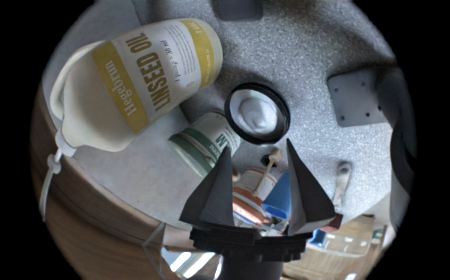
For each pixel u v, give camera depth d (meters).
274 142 0.167
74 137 0.062
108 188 0.221
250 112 0.170
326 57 0.072
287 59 0.107
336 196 0.174
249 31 0.104
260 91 0.123
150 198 0.337
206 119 0.240
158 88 0.105
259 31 0.097
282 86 0.139
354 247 0.485
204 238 0.066
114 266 0.098
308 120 0.146
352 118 0.085
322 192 0.054
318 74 0.094
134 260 0.192
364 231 0.537
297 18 0.057
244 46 0.126
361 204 0.128
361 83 0.055
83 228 0.106
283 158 0.238
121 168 0.252
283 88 0.141
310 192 0.058
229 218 0.116
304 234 0.070
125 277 0.090
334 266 0.634
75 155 0.134
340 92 0.081
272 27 0.084
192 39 0.102
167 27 0.080
